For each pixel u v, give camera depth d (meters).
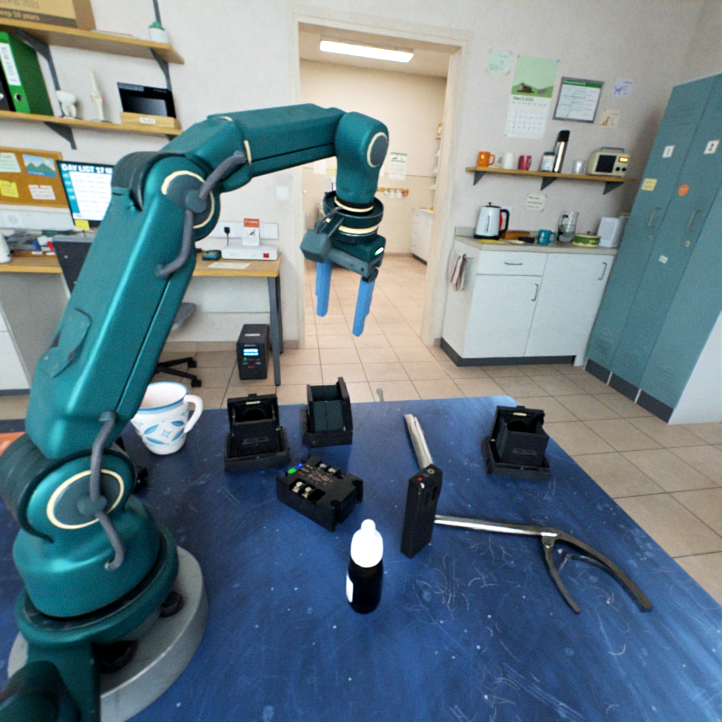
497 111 2.559
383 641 0.394
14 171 2.204
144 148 2.280
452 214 2.794
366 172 0.384
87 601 0.297
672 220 2.225
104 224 0.284
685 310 2.163
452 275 2.716
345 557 0.480
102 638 0.303
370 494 0.582
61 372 0.256
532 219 2.926
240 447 0.600
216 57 2.168
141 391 0.287
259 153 0.322
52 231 2.182
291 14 2.143
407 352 3.082
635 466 1.919
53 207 2.310
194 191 0.268
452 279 2.728
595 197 2.947
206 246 2.570
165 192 0.262
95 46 1.982
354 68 6.037
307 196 6.689
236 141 0.292
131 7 2.024
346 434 0.686
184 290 0.291
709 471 1.919
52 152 2.199
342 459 0.653
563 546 0.516
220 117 0.312
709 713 0.360
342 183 0.403
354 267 0.459
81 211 2.189
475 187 2.743
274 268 2.146
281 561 0.470
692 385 2.194
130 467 0.304
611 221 2.718
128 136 2.243
